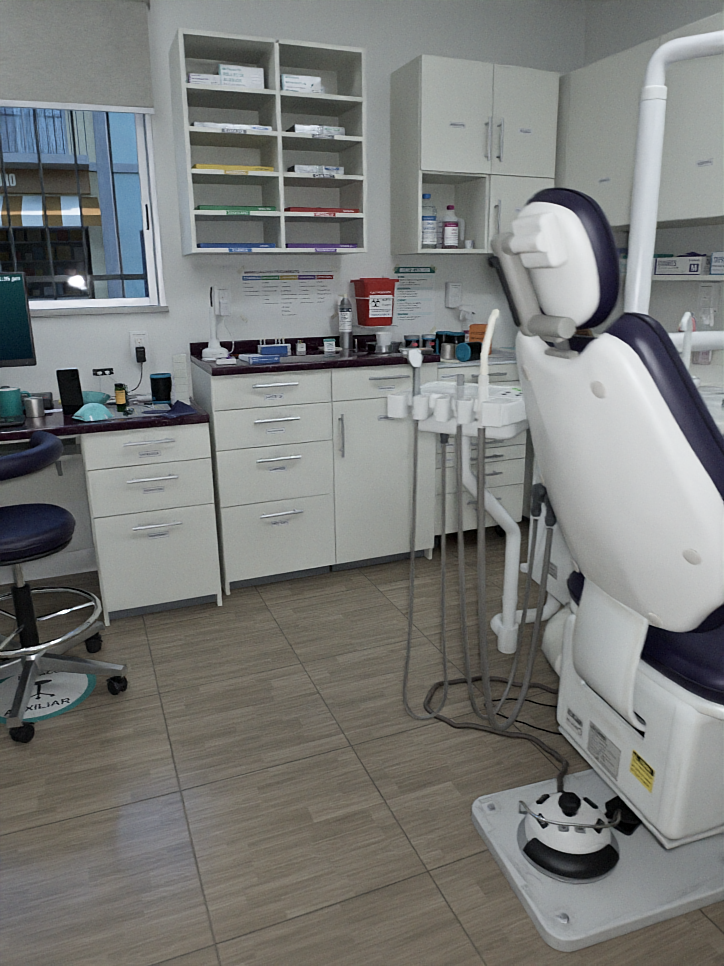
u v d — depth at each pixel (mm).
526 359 1125
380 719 1937
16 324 2379
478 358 2969
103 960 1232
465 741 1839
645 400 912
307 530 2758
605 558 1138
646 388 909
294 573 2857
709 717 1090
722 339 1837
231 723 1925
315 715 1958
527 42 3084
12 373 2647
